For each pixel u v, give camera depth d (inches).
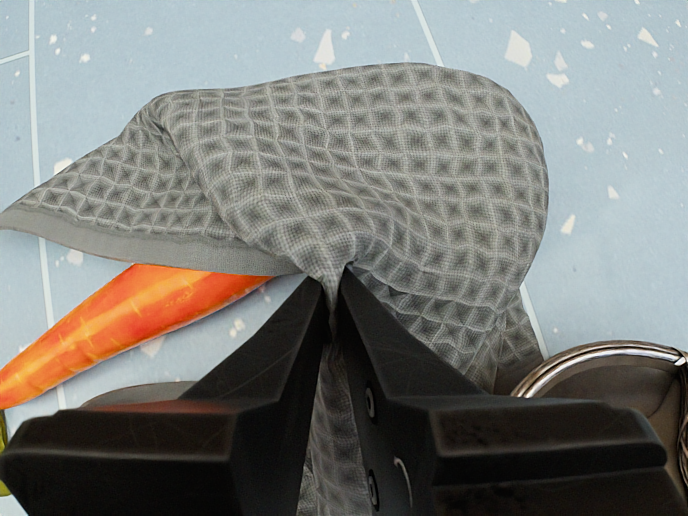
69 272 7.48
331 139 6.01
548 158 8.10
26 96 8.28
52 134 8.09
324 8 8.80
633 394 5.66
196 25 8.67
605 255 7.69
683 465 4.80
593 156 8.13
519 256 5.95
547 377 5.36
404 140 6.18
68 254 7.56
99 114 8.19
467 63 8.54
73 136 8.08
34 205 6.79
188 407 2.28
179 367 7.15
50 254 7.55
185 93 6.25
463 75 6.36
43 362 6.33
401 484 2.66
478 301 5.88
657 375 5.59
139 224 6.78
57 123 8.14
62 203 6.91
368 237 4.76
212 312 6.77
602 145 8.19
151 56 8.50
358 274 5.19
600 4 9.00
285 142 5.61
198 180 5.31
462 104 6.26
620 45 8.75
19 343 7.19
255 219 4.73
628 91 8.49
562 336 7.35
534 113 8.31
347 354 4.34
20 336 7.21
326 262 4.37
